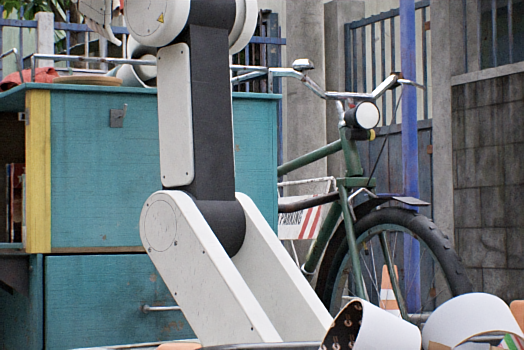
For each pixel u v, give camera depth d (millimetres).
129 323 2659
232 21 2341
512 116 6085
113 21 11458
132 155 2705
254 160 2840
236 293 2091
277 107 8370
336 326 966
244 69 2849
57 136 2630
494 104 6217
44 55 2633
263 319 2073
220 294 2117
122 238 2683
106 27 2669
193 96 2266
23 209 2893
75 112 2652
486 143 6272
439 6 6660
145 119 2724
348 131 2986
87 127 2662
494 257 6197
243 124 2833
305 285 2217
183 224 2197
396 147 7131
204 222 2206
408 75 6243
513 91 6081
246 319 2066
